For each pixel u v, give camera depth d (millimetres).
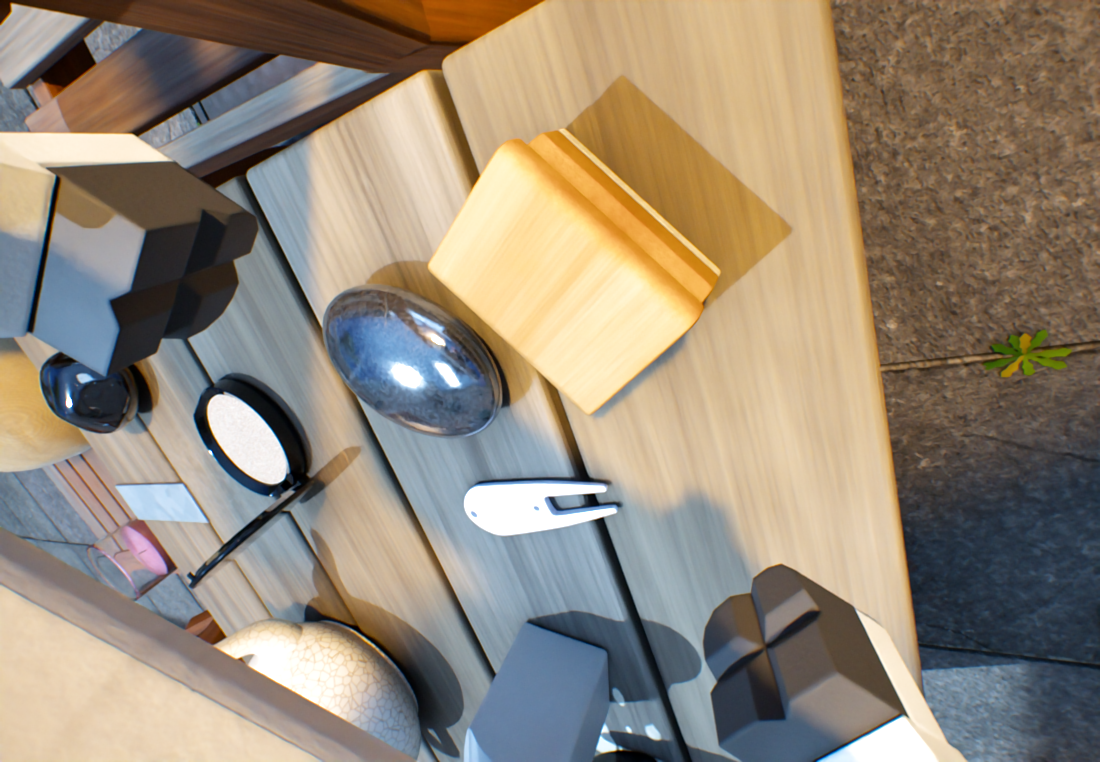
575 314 133
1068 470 613
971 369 609
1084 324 548
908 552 741
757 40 125
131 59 395
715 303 157
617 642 248
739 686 63
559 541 233
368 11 205
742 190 141
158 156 57
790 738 58
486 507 237
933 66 509
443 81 170
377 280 210
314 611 377
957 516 690
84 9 136
